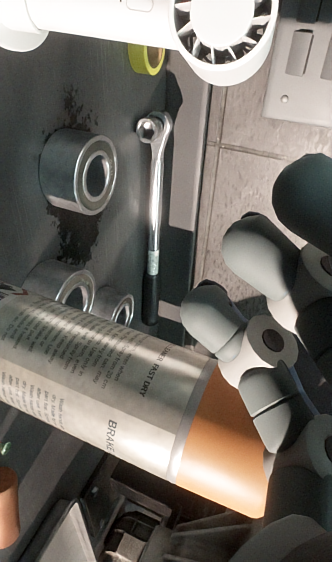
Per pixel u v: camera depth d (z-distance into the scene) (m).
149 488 0.733
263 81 0.457
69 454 0.553
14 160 0.285
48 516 0.537
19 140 0.284
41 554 0.494
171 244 0.639
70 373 0.180
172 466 0.166
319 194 0.098
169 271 0.677
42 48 0.277
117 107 0.396
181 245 0.631
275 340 0.145
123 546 0.866
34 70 0.276
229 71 0.204
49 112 0.304
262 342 0.142
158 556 0.446
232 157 0.530
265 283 0.132
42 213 0.335
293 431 0.128
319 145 0.474
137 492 0.728
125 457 0.180
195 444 0.161
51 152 0.307
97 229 0.433
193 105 0.485
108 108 0.381
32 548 0.505
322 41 0.400
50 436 0.479
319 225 0.100
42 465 0.482
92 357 0.182
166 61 0.467
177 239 0.627
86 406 0.176
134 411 0.169
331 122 0.442
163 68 0.465
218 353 0.150
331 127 0.445
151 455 0.169
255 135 0.499
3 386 0.193
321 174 0.098
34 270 0.344
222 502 0.167
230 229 0.137
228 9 0.190
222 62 0.227
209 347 0.151
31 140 0.295
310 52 0.410
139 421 0.168
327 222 0.099
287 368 0.139
